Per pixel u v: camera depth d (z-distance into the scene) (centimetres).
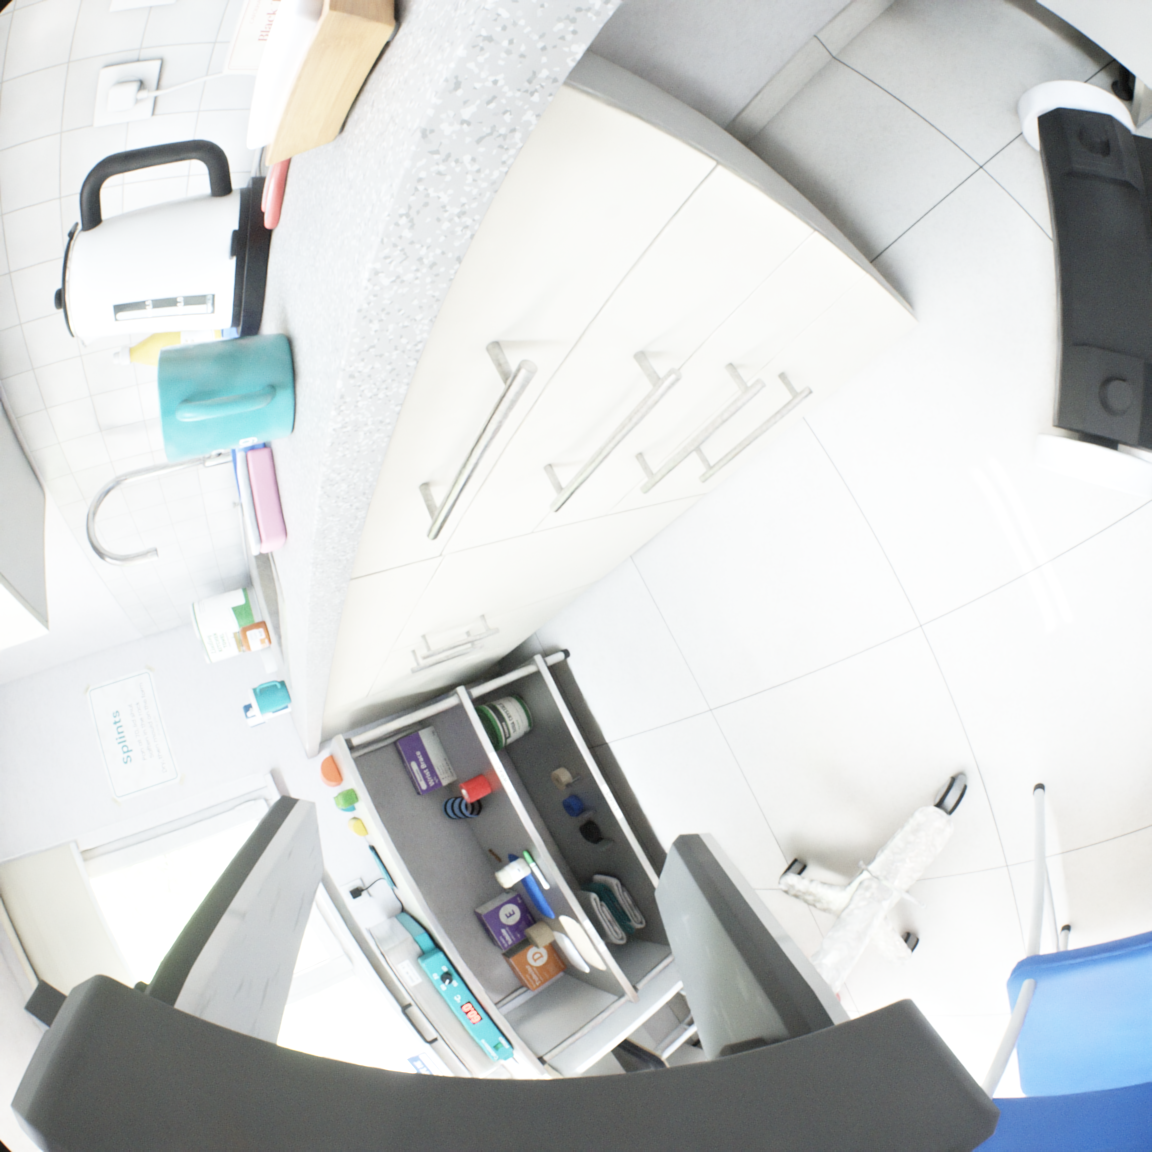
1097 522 52.4
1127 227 25.7
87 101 15.0
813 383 62.0
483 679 201.8
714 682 122.5
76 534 73.4
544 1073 93.5
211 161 24.8
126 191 30.6
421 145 11.5
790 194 40.2
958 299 60.4
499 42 8.8
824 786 104.0
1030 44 25.8
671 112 28.6
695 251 28.3
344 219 16.6
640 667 141.5
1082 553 55.4
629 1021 114.2
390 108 12.0
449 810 156.0
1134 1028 16.8
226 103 30.0
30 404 42.5
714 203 24.3
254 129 12.4
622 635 143.8
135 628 122.6
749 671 113.7
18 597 42.4
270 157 14.4
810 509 93.2
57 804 85.8
